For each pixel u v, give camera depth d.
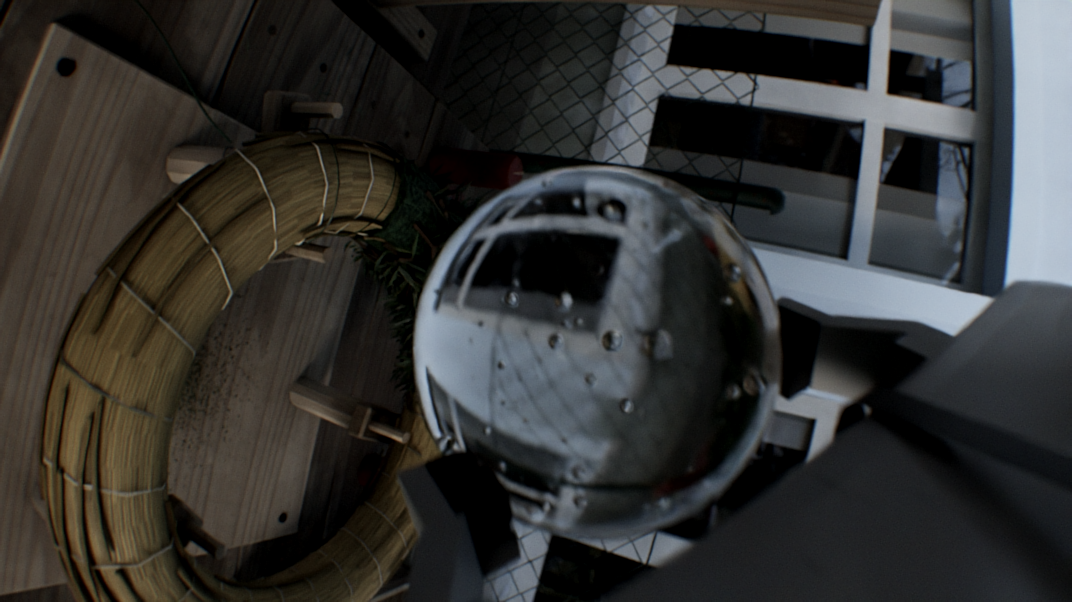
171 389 0.180
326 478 0.522
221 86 0.337
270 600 0.259
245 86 0.352
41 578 0.252
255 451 0.414
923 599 0.050
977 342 0.091
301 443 0.464
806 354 0.123
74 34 0.228
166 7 0.281
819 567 0.057
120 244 0.170
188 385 0.345
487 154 0.562
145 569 0.175
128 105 0.268
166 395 0.177
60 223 0.246
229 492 0.393
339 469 0.539
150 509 0.176
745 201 0.822
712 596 0.056
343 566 0.317
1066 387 0.075
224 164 0.203
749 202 0.821
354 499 0.571
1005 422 0.071
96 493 0.156
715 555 0.061
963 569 0.052
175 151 0.300
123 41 0.263
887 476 0.067
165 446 0.185
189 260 0.181
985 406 0.075
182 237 0.180
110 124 0.260
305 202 0.225
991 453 0.060
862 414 0.090
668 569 0.061
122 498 0.164
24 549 0.242
